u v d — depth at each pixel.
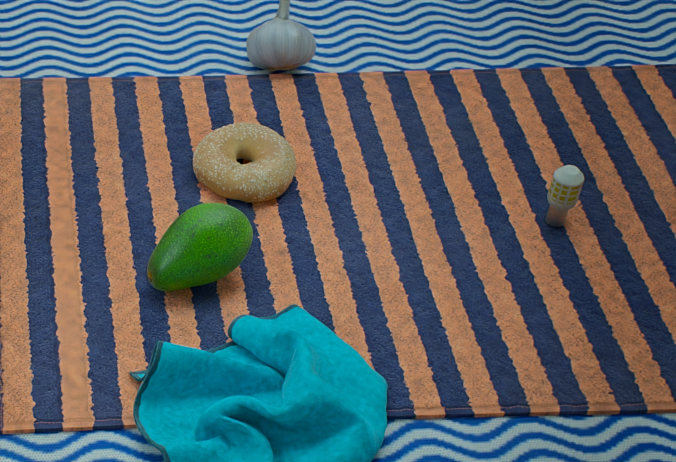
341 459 0.981
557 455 1.019
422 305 1.118
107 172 1.223
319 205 1.200
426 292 1.129
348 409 0.993
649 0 1.448
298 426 1.011
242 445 1.000
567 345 1.092
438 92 1.321
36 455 1.002
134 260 1.144
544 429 1.036
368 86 1.325
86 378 1.050
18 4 1.411
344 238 1.171
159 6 1.417
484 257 1.160
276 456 1.001
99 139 1.255
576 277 1.147
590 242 1.178
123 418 1.023
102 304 1.106
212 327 1.092
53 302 1.106
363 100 1.309
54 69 1.335
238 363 1.029
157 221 1.179
